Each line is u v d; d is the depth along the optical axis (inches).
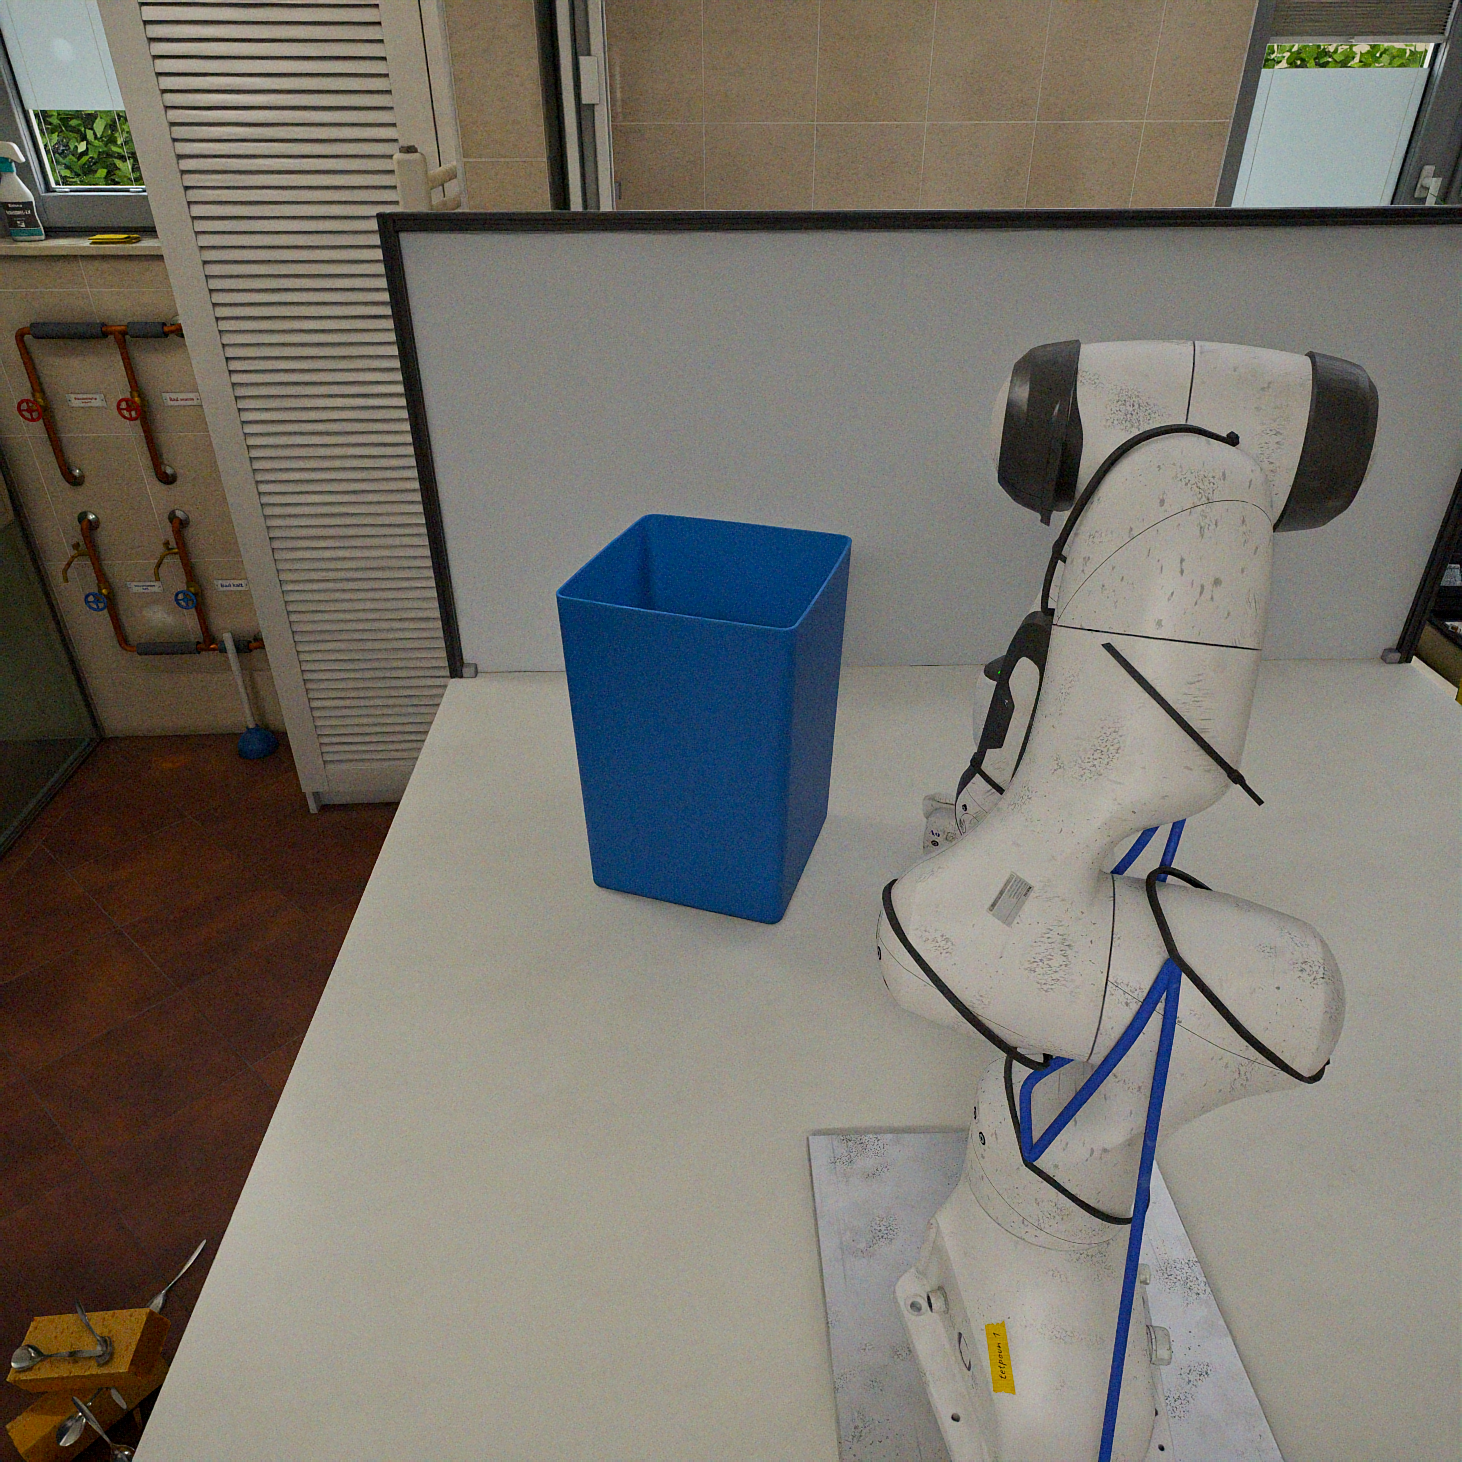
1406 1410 29.53
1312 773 56.33
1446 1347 30.98
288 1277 32.75
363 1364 30.54
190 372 103.75
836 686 48.40
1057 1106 25.70
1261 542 21.68
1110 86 95.66
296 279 84.12
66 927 96.24
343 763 107.46
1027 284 55.19
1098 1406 26.37
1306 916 46.76
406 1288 32.44
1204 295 55.75
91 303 100.09
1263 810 53.50
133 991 89.50
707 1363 30.54
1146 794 21.95
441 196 81.40
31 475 108.03
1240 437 23.68
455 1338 31.16
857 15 91.78
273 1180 35.61
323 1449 28.68
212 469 108.73
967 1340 28.35
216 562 113.88
